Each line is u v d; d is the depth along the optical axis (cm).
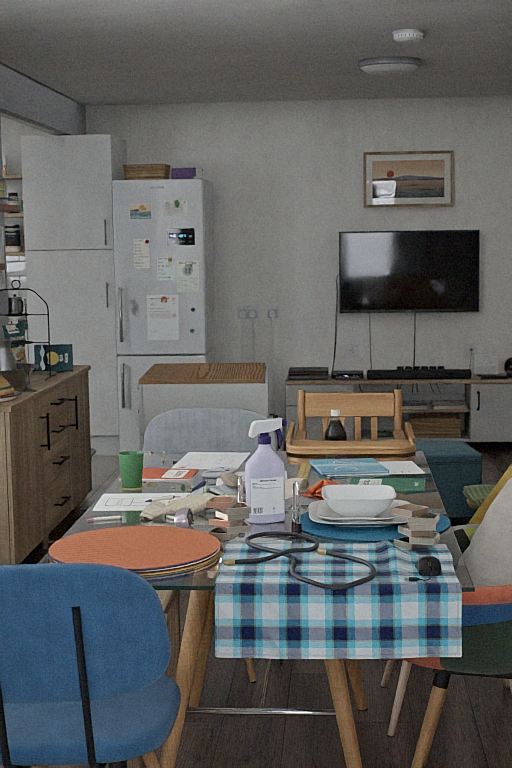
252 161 853.9
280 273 862.1
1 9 497.0
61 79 716.6
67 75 699.5
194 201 793.9
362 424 863.3
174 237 797.4
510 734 360.4
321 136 848.7
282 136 850.5
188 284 800.6
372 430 451.9
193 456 403.6
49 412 566.1
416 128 843.7
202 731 365.8
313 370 827.6
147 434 445.1
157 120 854.9
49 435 547.7
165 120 854.6
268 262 861.7
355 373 829.0
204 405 595.4
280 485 307.6
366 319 861.9
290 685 402.3
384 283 847.5
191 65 666.3
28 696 236.4
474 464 614.3
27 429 526.3
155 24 537.0
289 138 850.3
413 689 397.1
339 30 559.7
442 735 360.4
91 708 261.9
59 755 244.8
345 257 847.2
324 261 859.0
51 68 670.0
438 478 613.8
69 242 810.9
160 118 854.6
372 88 782.7
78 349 819.3
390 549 276.1
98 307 814.9
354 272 848.0
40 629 232.4
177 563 264.7
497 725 367.1
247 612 253.0
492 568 307.5
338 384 821.9
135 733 248.6
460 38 587.7
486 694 391.9
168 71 688.9
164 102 845.8
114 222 799.0
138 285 803.0
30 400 527.0
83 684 233.8
